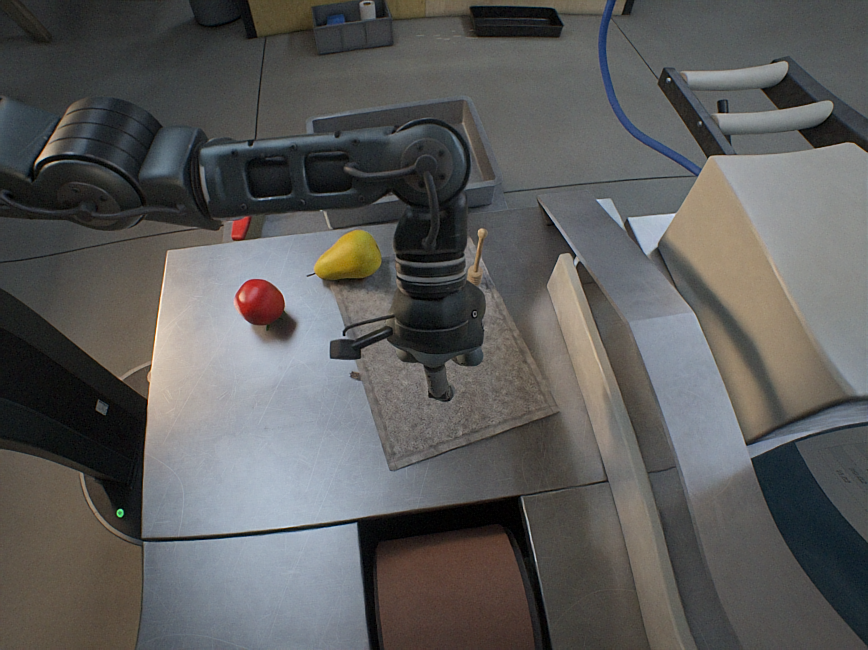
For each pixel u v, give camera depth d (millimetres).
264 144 350
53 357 875
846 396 413
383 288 673
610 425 524
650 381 480
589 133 2109
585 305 572
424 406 589
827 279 470
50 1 2769
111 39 2634
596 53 2435
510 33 2473
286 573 505
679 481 544
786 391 479
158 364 626
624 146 2070
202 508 538
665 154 707
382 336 430
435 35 2503
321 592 496
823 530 437
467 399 593
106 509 1126
